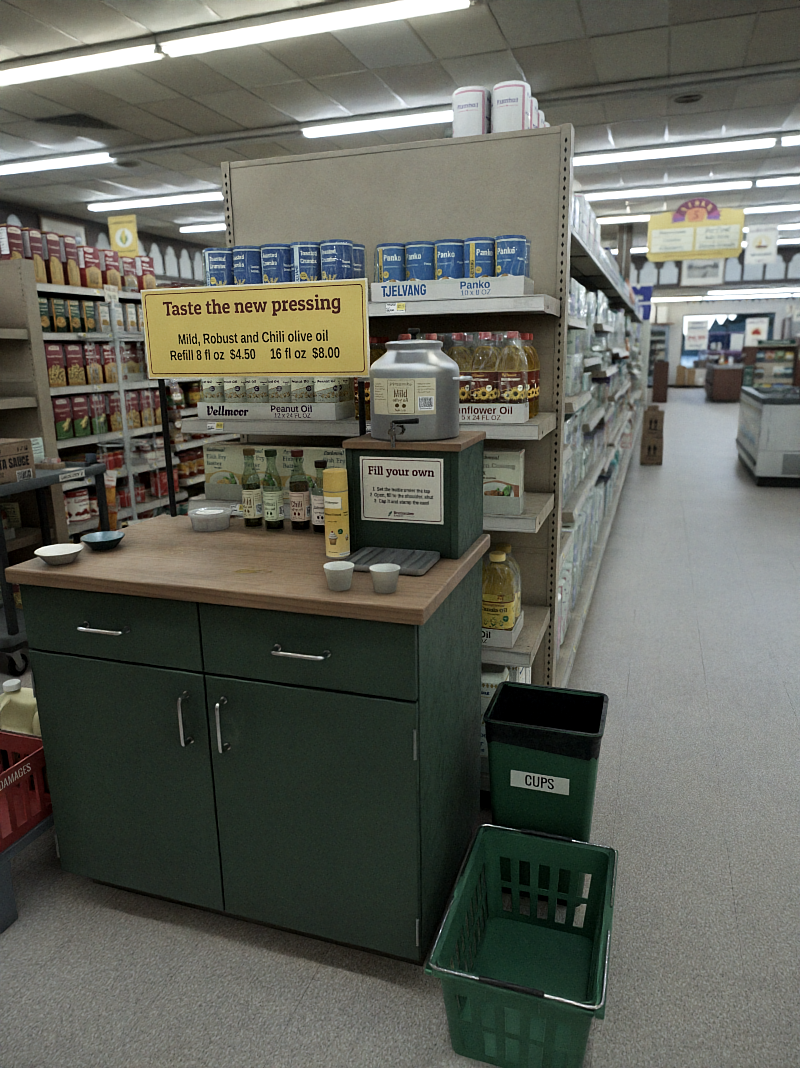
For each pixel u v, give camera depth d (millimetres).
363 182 2345
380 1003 1612
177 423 5059
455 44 5919
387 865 1569
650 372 24782
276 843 1653
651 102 7425
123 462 4637
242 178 2470
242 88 6796
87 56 5849
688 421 13722
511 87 2254
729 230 9585
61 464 3693
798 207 12764
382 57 6156
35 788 1917
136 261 4713
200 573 1635
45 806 1946
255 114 7559
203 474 5377
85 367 4319
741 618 3831
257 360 1994
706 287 19904
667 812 2252
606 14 5438
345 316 1887
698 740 2658
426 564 1664
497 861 1828
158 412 4964
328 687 1512
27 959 1748
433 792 1621
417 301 2049
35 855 2112
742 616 3859
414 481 1695
